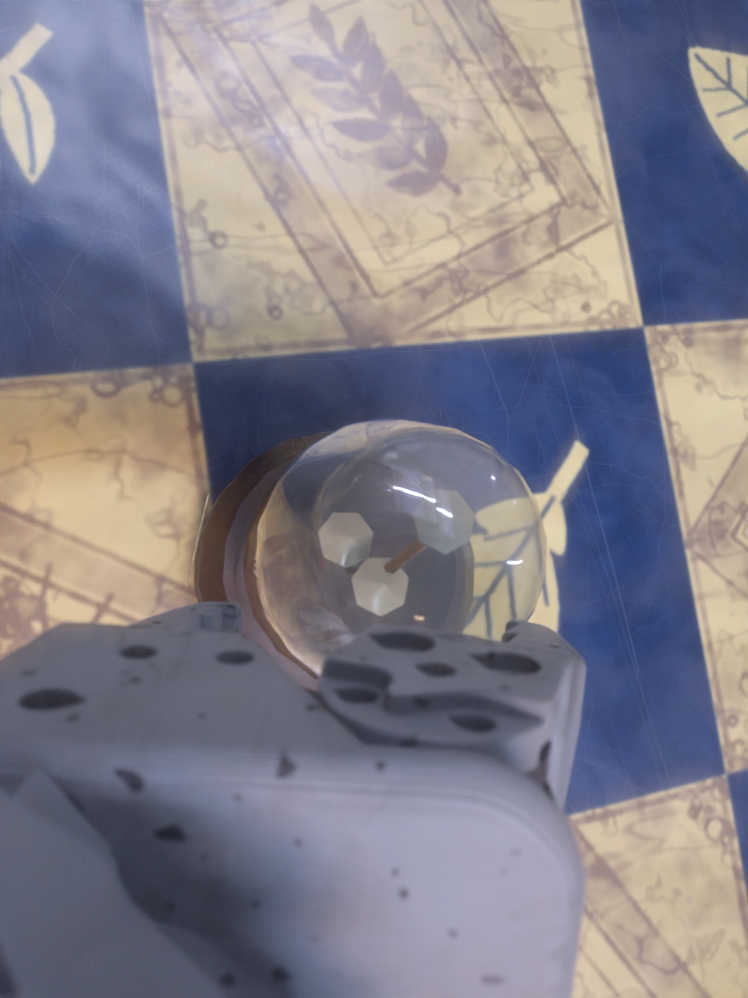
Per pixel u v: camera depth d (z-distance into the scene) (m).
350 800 0.054
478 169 0.285
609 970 0.264
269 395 0.258
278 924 0.056
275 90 0.270
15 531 0.234
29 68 0.250
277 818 0.054
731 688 0.287
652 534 0.286
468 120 0.287
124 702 0.061
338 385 0.264
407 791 0.054
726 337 0.303
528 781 0.057
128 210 0.253
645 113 0.306
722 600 0.290
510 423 0.277
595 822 0.269
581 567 0.278
